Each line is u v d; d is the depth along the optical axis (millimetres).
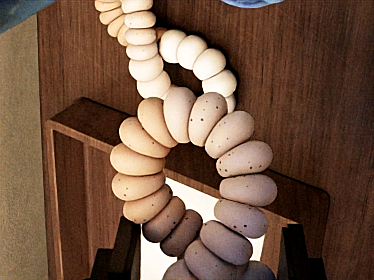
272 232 536
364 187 486
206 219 562
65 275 641
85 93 590
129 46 493
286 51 476
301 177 510
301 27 463
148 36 485
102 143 541
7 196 680
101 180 612
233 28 490
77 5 556
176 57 503
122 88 566
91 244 654
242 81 504
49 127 566
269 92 496
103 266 272
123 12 520
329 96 472
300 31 464
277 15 468
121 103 573
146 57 490
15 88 639
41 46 595
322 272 273
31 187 705
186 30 511
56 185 591
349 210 500
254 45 487
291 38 470
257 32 481
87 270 667
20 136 667
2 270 711
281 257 284
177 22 513
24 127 667
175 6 508
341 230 510
